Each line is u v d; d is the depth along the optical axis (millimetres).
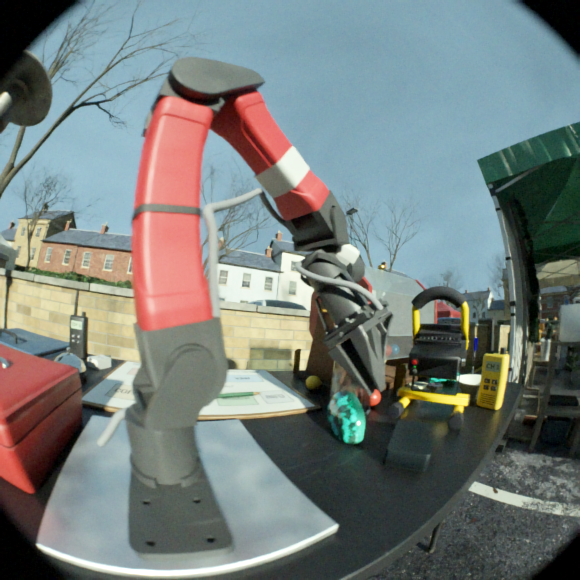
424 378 567
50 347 369
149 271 118
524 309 976
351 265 329
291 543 74
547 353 1468
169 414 108
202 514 82
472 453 158
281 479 151
